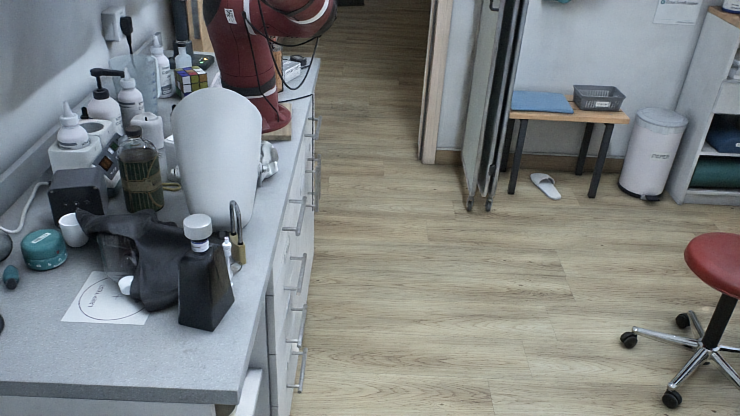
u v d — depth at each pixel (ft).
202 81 5.812
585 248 9.358
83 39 5.294
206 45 7.357
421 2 22.365
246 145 3.804
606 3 10.009
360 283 8.377
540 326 7.813
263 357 4.796
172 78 6.303
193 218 3.030
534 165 11.470
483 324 7.793
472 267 8.809
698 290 8.605
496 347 7.454
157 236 3.564
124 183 4.013
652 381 7.103
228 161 3.721
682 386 7.060
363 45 17.588
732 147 10.042
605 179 11.306
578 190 10.901
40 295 3.385
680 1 9.974
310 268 7.997
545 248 9.307
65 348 3.060
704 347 7.017
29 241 3.536
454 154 11.373
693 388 7.042
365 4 21.708
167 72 5.754
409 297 8.175
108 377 2.915
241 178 3.768
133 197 4.040
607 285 8.602
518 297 8.284
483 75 9.397
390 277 8.521
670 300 8.386
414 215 9.928
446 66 10.570
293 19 4.117
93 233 3.565
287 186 4.535
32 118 4.537
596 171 10.419
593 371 7.193
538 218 10.032
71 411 2.968
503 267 8.845
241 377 2.967
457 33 10.282
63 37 4.944
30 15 4.446
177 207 4.218
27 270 3.564
